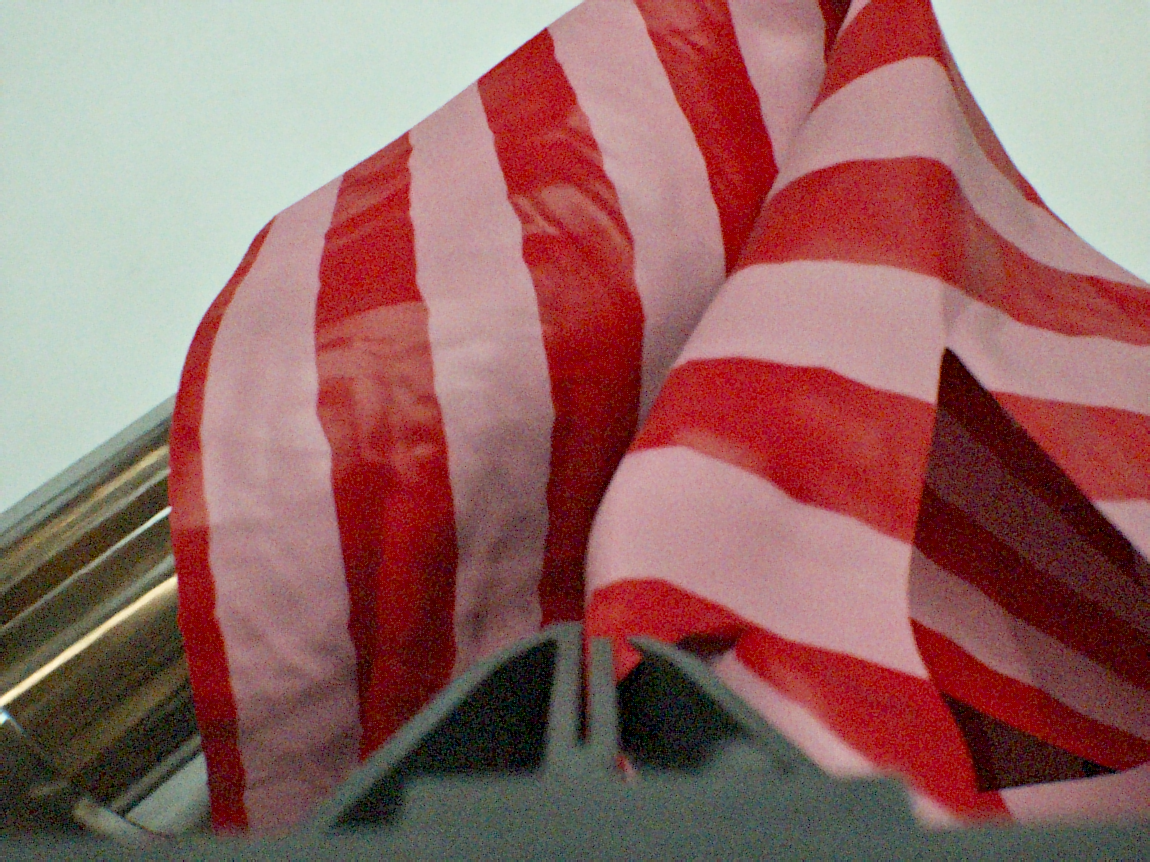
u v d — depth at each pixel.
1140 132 0.279
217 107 0.320
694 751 0.089
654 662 0.092
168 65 0.329
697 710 0.087
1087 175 0.275
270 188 0.305
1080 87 0.286
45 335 0.294
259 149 0.312
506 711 0.092
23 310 0.299
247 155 0.311
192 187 0.309
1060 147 0.280
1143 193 0.271
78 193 0.313
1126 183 0.273
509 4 0.323
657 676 0.092
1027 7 0.299
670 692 0.090
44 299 0.299
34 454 0.279
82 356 0.290
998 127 0.284
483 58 0.315
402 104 0.312
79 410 0.283
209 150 0.314
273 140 0.312
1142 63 0.287
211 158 0.312
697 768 0.090
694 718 0.087
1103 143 0.279
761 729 0.079
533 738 0.098
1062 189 0.275
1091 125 0.281
